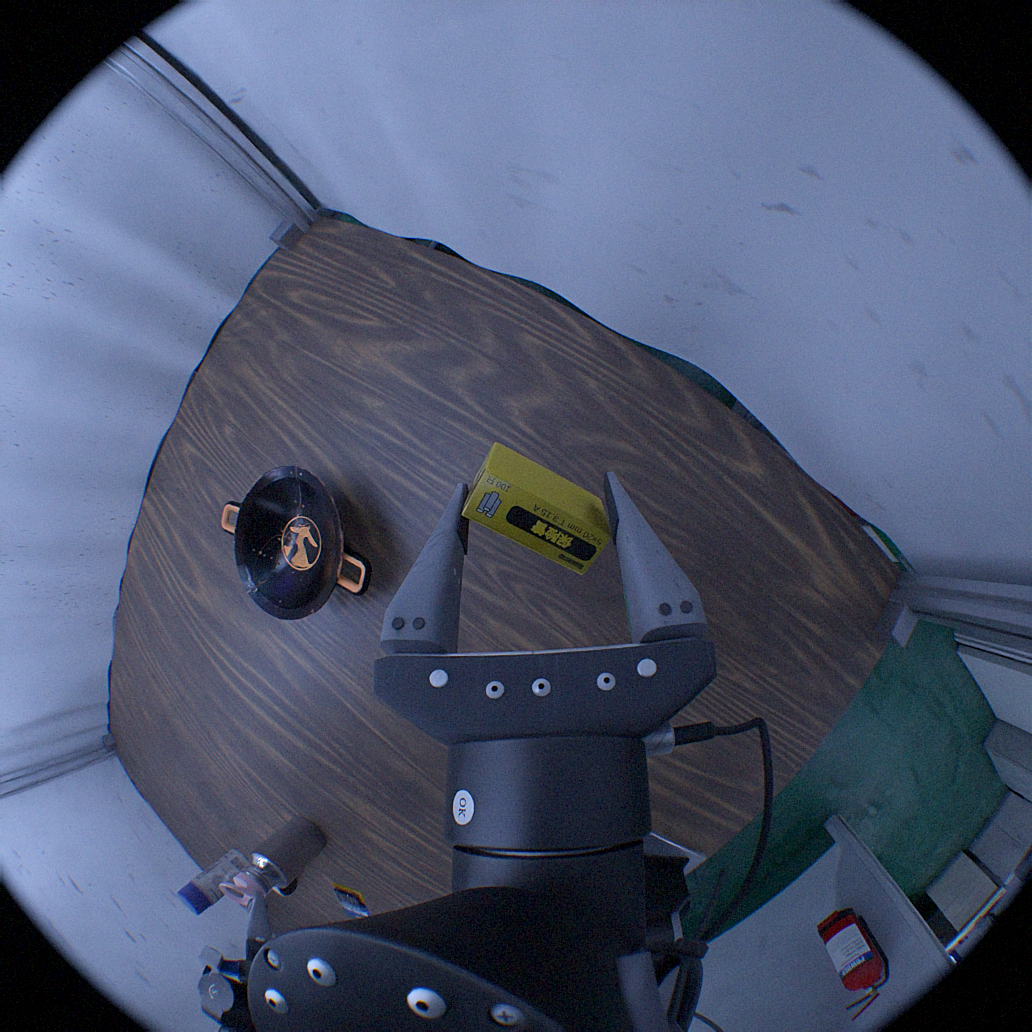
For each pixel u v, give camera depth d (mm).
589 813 75
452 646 139
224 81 127
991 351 73
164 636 502
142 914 249
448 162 236
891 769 971
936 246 67
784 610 348
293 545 413
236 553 387
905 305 114
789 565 349
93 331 275
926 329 111
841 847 830
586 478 388
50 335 202
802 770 1077
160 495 506
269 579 398
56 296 177
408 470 419
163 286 345
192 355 473
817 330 196
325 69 132
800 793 1069
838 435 258
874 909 427
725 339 294
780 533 352
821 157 82
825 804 1037
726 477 363
